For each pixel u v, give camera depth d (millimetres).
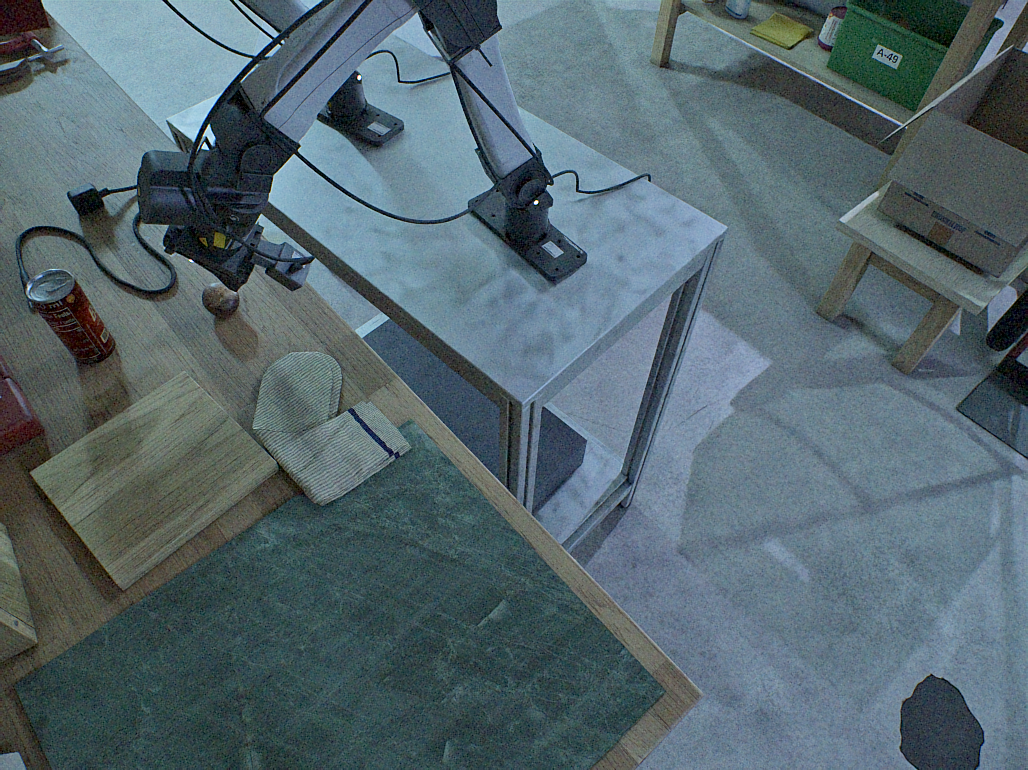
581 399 1988
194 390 892
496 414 1651
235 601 757
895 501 1823
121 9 3135
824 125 2736
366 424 879
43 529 802
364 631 741
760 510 1802
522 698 706
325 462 840
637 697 709
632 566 1712
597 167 1158
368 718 693
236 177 733
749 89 2865
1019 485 1856
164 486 815
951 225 1756
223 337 964
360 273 1014
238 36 3026
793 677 1572
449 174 1142
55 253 1049
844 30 2413
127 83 2816
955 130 1624
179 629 739
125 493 809
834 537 1764
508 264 1029
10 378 884
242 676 714
